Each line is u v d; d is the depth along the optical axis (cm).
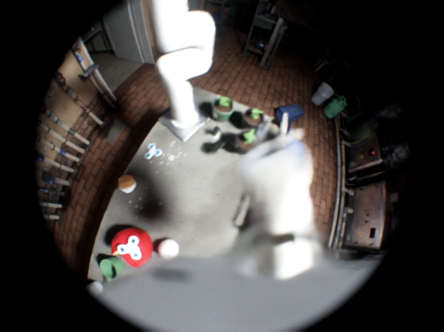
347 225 129.3
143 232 37.3
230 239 45.2
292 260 9.0
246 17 267.1
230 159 56.0
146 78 166.3
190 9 173.6
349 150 171.6
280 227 8.3
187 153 54.0
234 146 58.4
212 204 48.7
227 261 5.8
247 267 5.0
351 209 131.5
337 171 159.4
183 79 35.0
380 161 107.1
